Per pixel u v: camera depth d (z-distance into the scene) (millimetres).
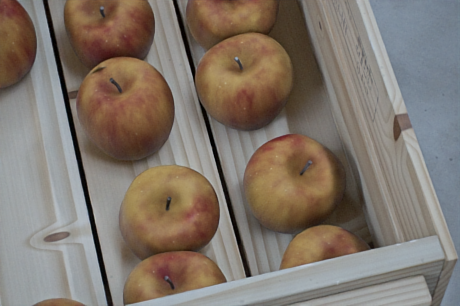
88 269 956
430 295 816
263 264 958
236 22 988
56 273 954
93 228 1090
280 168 923
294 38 1046
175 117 1013
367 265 766
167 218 917
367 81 871
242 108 963
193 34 1020
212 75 965
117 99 950
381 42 840
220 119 982
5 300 945
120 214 937
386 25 1722
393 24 1723
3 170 992
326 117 1013
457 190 1613
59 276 953
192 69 1249
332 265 766
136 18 988
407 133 810
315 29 1004
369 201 943
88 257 960
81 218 974
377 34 843
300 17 1055
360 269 764
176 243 909
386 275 768
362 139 923
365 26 846
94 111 954
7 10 984
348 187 986
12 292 947
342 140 992
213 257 960
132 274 899
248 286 759
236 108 964
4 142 1003
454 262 776
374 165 905
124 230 931
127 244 937
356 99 928
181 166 935
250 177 936
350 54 904
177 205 921
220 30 990
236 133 1007
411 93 1676
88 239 966
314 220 931
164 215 920
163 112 959
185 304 754
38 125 1010
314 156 934
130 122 948
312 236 904
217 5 993
